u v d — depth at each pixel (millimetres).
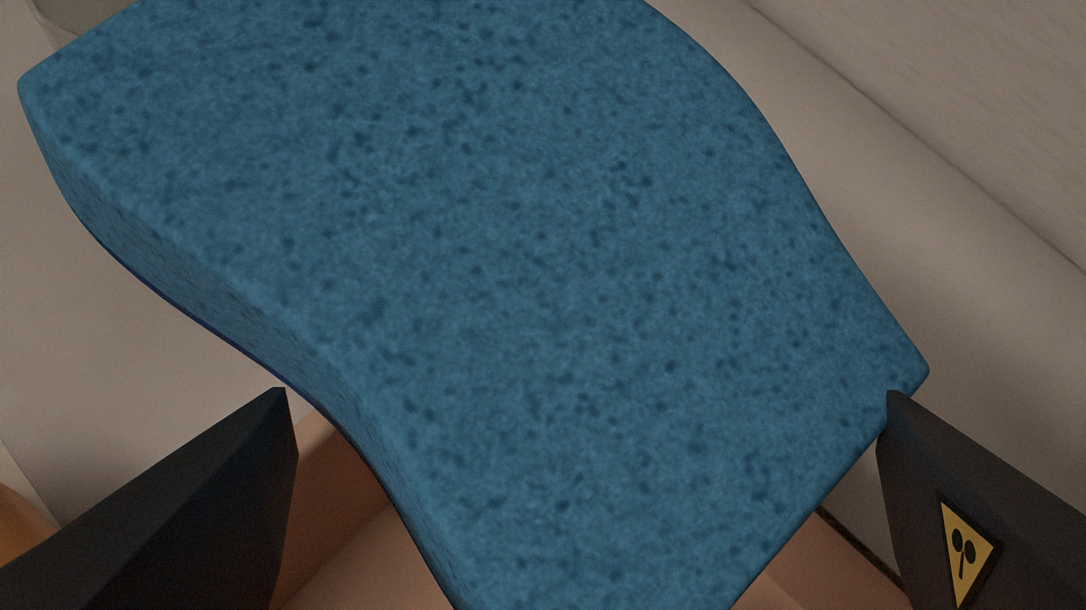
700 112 128
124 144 93
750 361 122
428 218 107
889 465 129
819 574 304
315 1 106
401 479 105
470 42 115
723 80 131
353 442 117
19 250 298
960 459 112
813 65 419
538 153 115
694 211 123
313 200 102
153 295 310
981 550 105
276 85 102
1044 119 382
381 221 105
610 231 117
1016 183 418
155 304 309
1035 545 96
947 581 113
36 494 279
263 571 103
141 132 94
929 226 410
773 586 341
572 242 115
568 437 109
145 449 295
